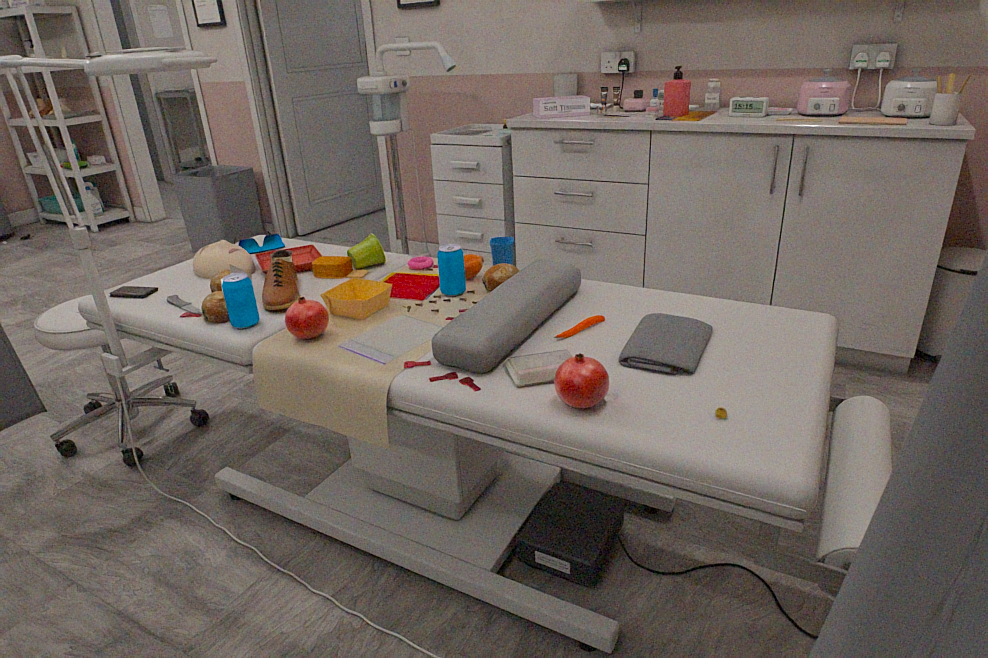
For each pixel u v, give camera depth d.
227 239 4.035
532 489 1.735
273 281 1.600
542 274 1.483
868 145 2.043
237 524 1.764
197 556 1.657
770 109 2.381
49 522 1.805
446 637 1.396
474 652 1.358
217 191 3.907
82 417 2.109
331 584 1.551
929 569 0.399
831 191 2.148
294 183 4.284
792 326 1.341
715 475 0.936
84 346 1.920
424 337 1.380
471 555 1.524
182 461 2.050
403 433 1.560
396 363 1.275
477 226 2.965
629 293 1.555
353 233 4.432
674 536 1.641
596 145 2.492
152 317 1.575
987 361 0.342
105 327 1.601
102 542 1.721
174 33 6.272
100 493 1.917
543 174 2.652
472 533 1.592
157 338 1.572
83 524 1.791
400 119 3.113
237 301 1.436
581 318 1.433
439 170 2.947
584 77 2.907
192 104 6.031
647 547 1.611
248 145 4.156
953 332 0.356
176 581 1.581
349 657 1.361
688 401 1.094
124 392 2.164
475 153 2.818
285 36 3.998
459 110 3.290
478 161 2.827
